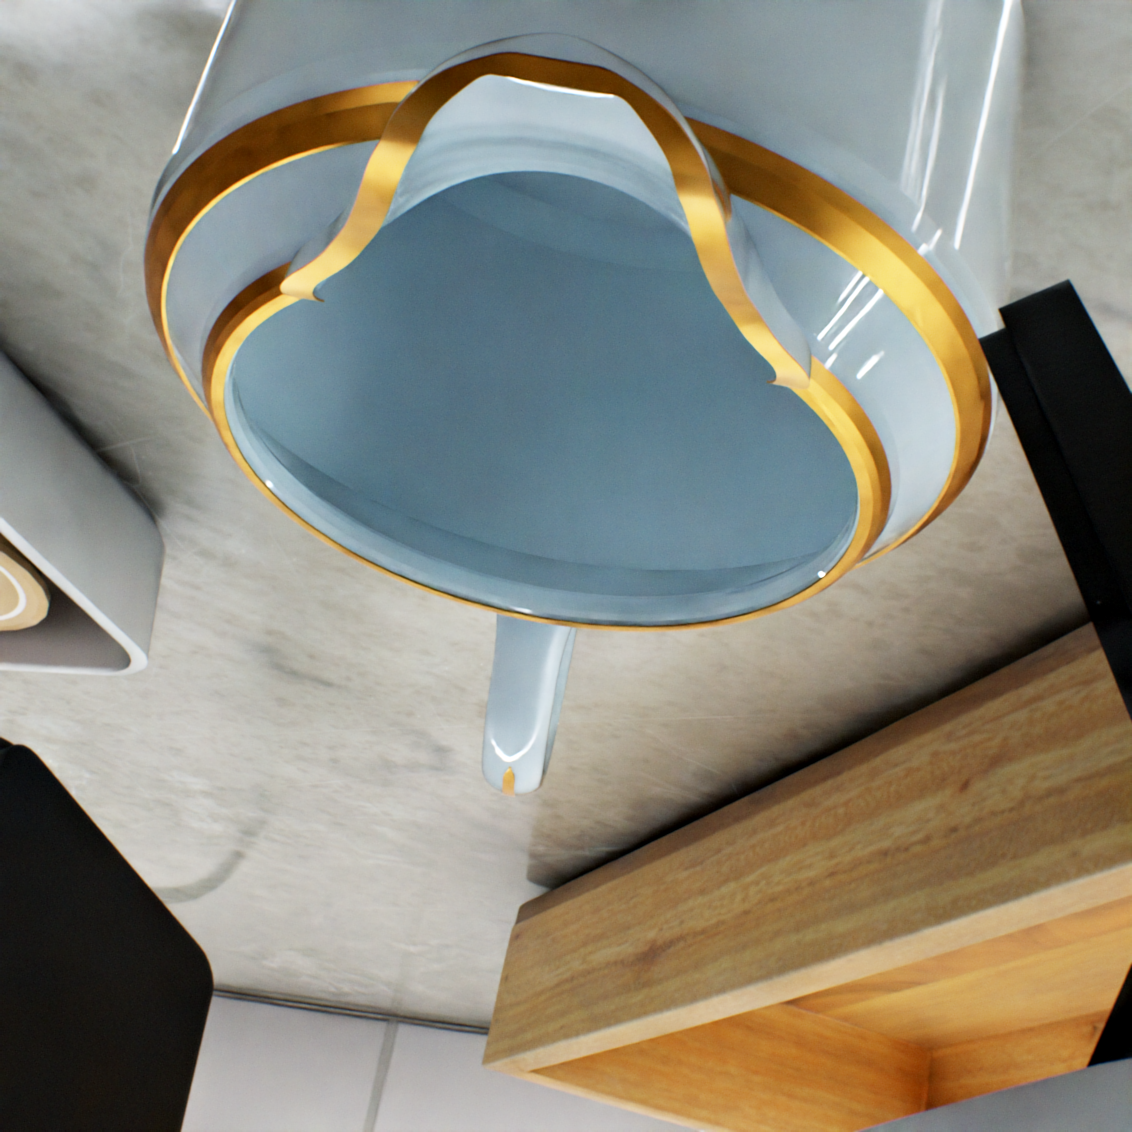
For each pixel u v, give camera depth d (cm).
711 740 38.6
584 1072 48.8
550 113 12.3
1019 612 30.9
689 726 38.1
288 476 18.1
